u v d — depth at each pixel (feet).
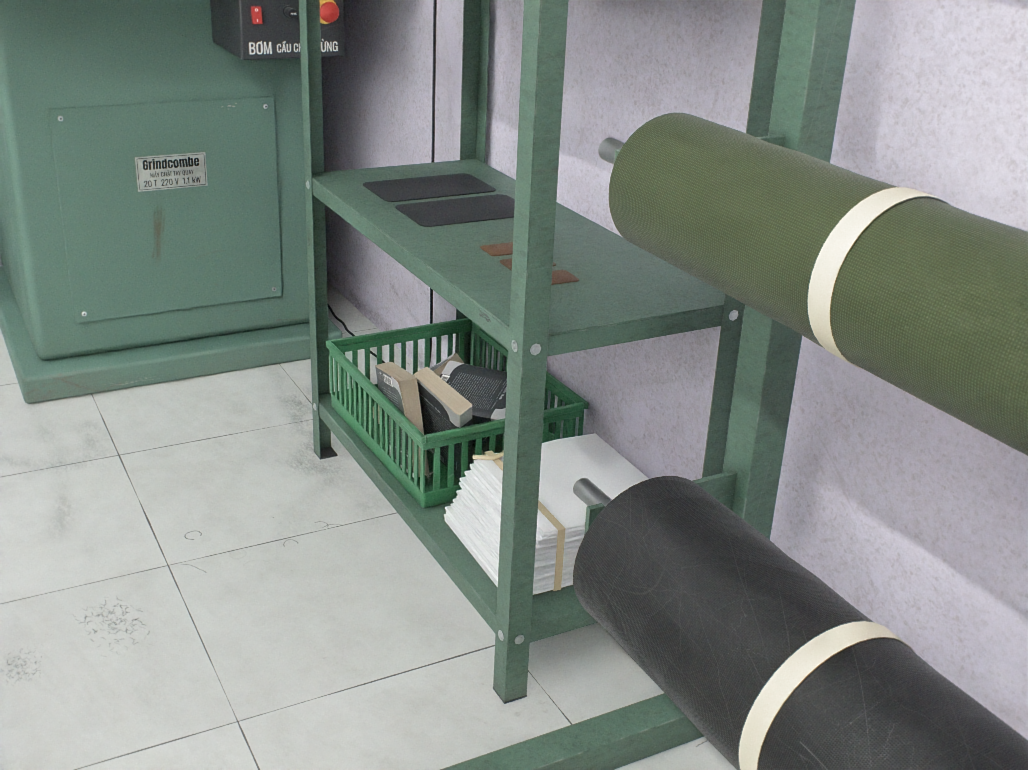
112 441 7.268
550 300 4.843
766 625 3.383
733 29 4.785
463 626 5.700
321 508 6.646
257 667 5.355
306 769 4.783
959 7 3.777
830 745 3.059
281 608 5.771
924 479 4.247
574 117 6.005
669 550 3.747
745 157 3.213
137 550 6.182
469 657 5.484
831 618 3.360
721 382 5.046
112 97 7.347
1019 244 2.520
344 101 8.975
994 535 4.001
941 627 4.291
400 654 5.483
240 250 8.123
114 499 6.641
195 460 7.092
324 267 6.792
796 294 2.932
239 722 5.019
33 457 7.043
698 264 3.313
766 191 3.063
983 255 2.526
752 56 4.708
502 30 6.540
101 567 6.026
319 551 6.245
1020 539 3.905
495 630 5.168
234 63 7.621
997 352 2.409
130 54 7.297
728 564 3.619
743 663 3.353
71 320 7.778
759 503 4.623
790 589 3.491
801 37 3.887
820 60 3.886
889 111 4.111
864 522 4.566
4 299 8.830
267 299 8.386
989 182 3.783
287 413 7.721
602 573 3.917
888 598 4.515
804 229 2.909
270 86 7.792
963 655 4.217
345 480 6.947
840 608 3.428
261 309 8.394
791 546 4.994
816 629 3.322
